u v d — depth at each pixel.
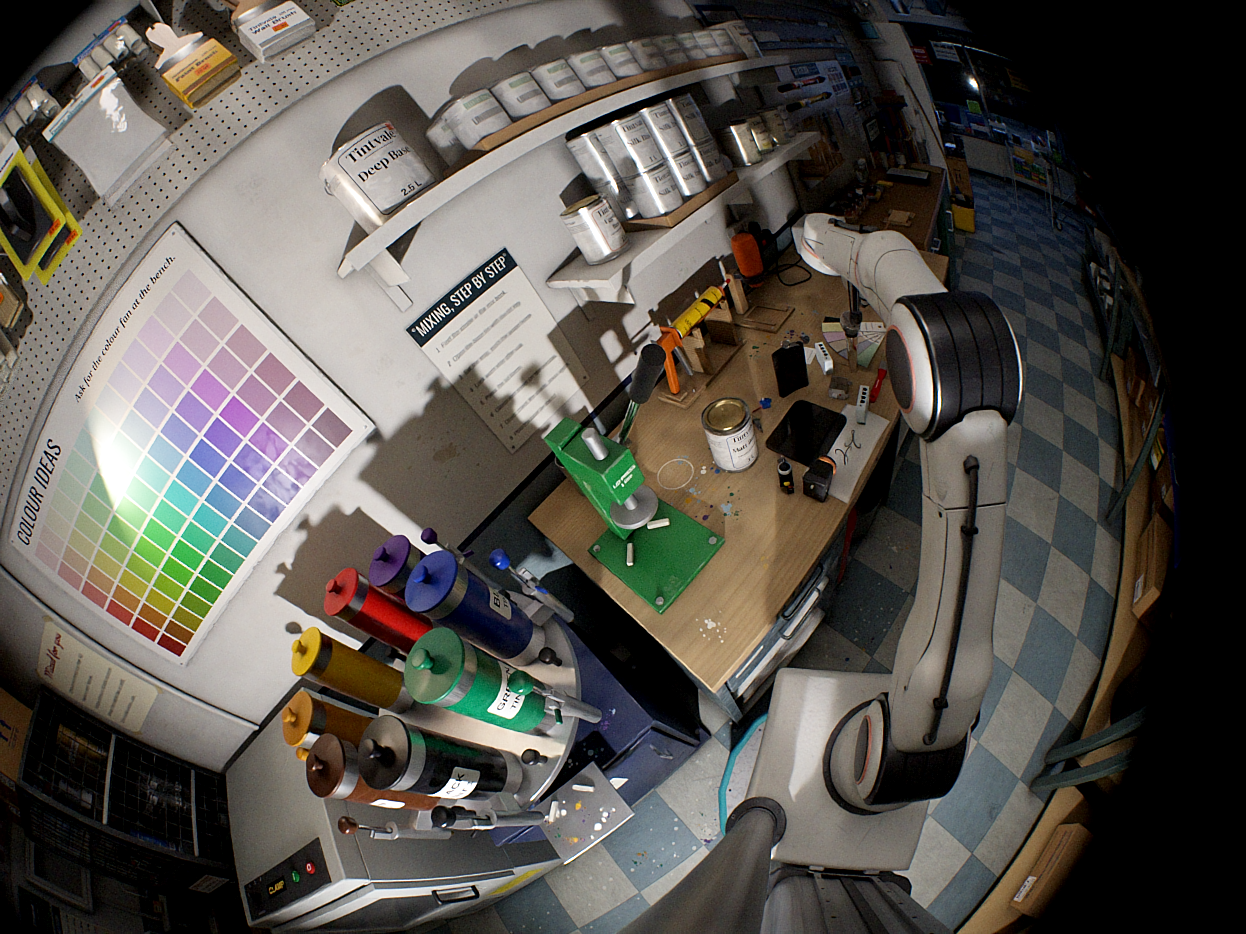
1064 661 0.401
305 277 0.649
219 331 0.597
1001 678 0.628
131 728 0.763
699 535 0.800
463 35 0.490
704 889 0.098
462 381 0.907
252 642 0.906
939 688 0.170
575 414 1.103
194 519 0.710
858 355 0.789
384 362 0.808
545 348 0.969
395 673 0.870
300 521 0.858
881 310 0.235
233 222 0.521
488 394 0.952
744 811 0.406
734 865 0.130
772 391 0.906
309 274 0.650
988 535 0.147
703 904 0.082
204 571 0.762
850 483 0.659
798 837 0.342
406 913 0.948
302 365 0.714
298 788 0.760
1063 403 0.670
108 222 0.350
